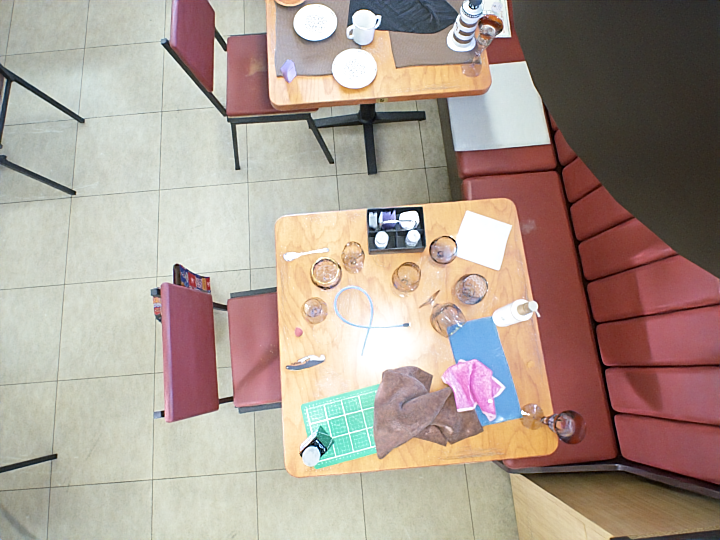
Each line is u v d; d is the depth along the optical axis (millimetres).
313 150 2187
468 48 1437
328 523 1778
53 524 1785
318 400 1178
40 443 1863
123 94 2278
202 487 1815
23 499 1809
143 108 2256
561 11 103
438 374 1194
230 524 1780
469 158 1673
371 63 1415
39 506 1802
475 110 1711
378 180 2144
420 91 1409
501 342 1213
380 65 1434
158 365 1939
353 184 2140
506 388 1179
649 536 979
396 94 1407
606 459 1421
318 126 2180
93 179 2161
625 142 100
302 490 1809
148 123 2234
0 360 1950
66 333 1977
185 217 2107
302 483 1816
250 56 1792
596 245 1479
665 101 88
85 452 1852
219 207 2118
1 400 1907
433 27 1460
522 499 1597
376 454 1146
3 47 2360
